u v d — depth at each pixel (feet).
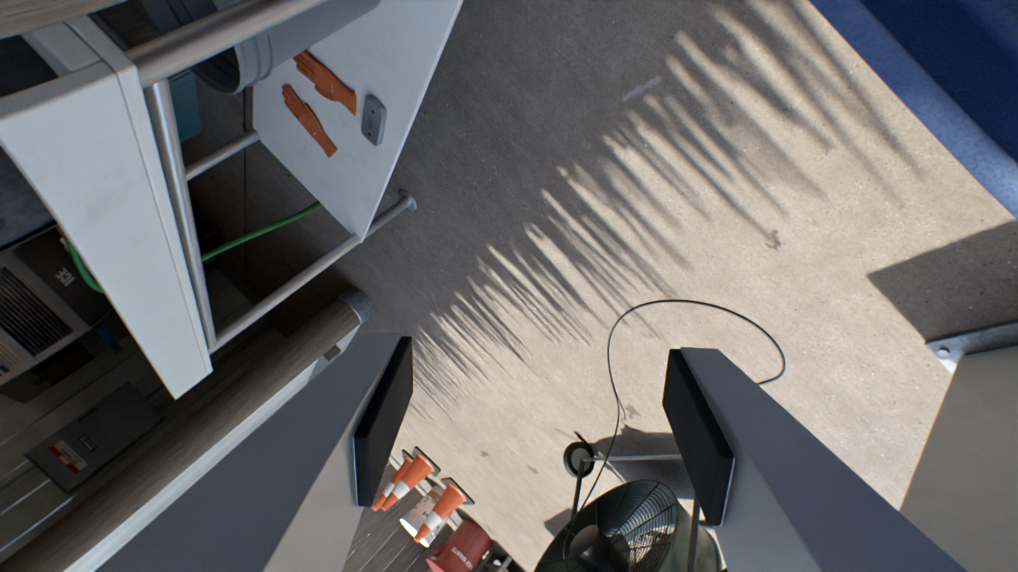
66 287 12.871
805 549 0.201
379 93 4.873
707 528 7.613
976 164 0.732
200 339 4.978
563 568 7.717
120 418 14.120
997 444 3.207
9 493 13.340
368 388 0.298
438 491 16.093
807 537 0.204
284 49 3.652
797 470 0.243
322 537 0.237
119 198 2.481
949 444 3.419
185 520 0.202
